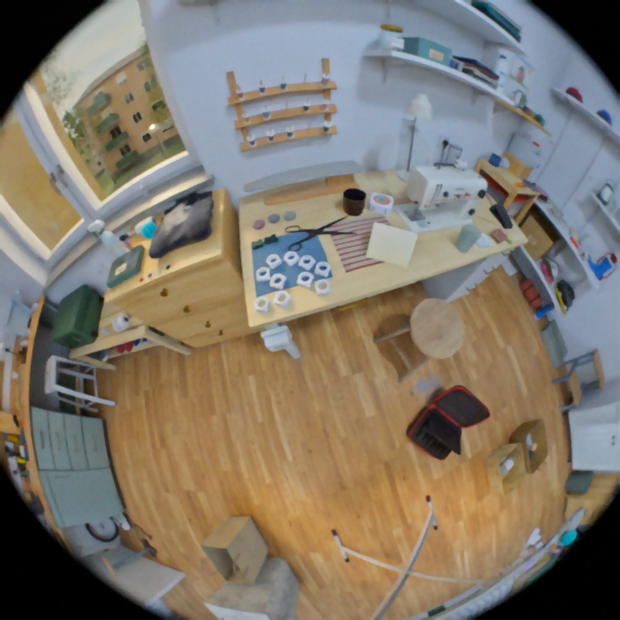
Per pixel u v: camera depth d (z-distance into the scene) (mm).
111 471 617
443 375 1080
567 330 895
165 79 325
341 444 939
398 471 820
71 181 383
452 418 887
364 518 672
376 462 866
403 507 681
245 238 695
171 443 900
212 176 678
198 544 470
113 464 687
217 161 655
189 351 1214
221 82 382
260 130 604
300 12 201
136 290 538
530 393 879
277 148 696
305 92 507
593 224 466
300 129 632
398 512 666
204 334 1042
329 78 426
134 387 1076
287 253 624
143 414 979
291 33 278
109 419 900
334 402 1064
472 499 593
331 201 771
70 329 568
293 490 799
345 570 420
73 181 393
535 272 1252
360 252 635
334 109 564
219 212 663
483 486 625
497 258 800
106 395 1005
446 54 262
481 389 991
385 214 717
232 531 490
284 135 630
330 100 544
